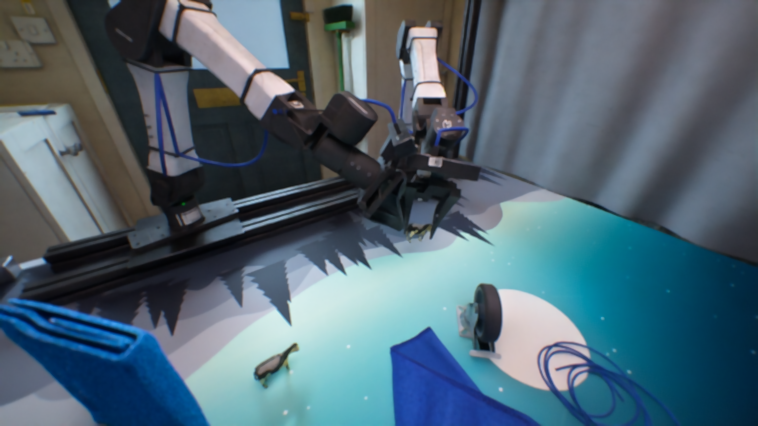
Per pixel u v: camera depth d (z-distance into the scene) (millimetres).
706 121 599
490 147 1047
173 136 457
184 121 481
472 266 568
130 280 506
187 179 533
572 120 804
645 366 387
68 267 540
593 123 760
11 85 998
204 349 399
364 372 374
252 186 1662
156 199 524
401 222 482
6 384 351
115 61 1126
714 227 619
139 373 208
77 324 221
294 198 785
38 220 739
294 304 474
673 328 443
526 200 837
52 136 875
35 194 718
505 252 611
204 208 671
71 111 1064
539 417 330
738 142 573
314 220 699
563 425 323
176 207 548
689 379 372
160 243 543
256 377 366
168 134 467
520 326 442
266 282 518
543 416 331
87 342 219
